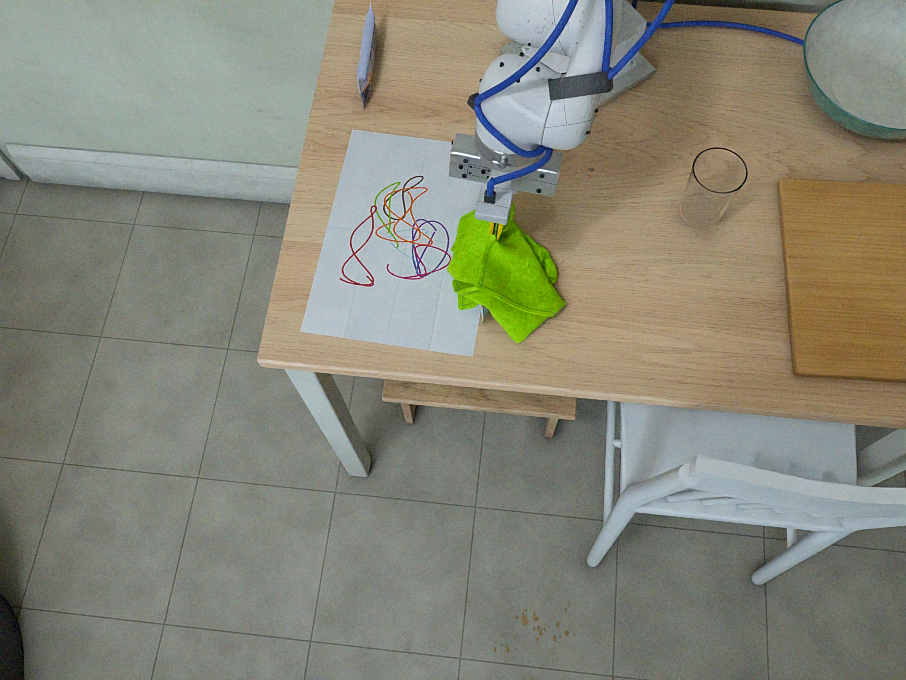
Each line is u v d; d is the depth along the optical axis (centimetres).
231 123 179.8
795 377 107.7
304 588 170.0
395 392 160.6
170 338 192.0
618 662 163.6
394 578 170.5
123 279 198.1
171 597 169.8
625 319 111.3
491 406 159.2
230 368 188.9
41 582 171.4
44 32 159.0
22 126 189.7
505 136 86.5
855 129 117.1
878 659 163.0
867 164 120.0
